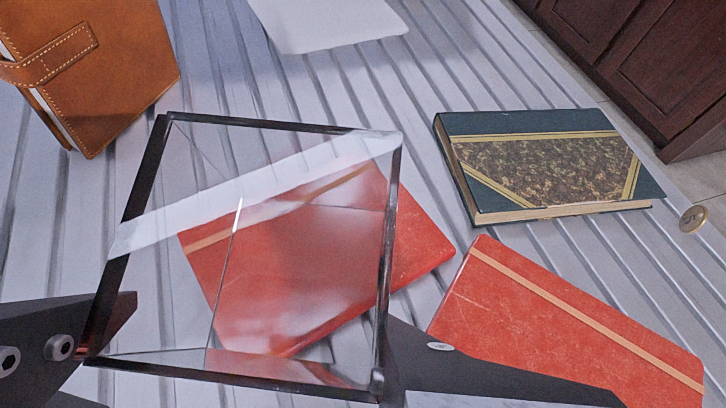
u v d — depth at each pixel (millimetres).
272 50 520
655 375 303
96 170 360
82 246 317
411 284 337
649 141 1660
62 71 306
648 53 1542
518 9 2192
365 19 567
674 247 407
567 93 539
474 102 497
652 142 1659
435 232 352
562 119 460
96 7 314
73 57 308
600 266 375
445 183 410
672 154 1547
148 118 417
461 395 56
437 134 447
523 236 383
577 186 398
